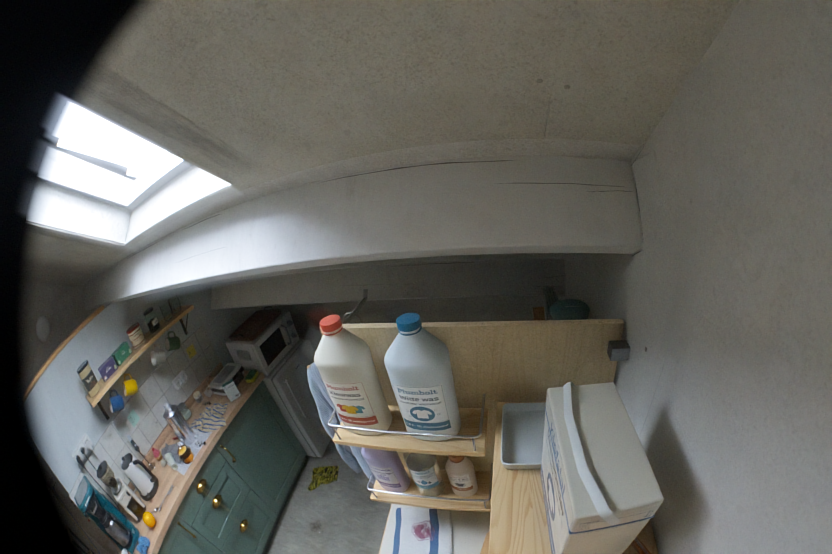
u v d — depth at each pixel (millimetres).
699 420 328
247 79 205
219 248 549
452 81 312
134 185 437
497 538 420
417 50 248
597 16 198
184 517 695
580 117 392
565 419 368
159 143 213
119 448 560
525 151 512
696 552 267
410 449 608
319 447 2008
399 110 360
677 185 364
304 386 1928
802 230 160
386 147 455
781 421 185
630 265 586
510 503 479
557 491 348
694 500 306
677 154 347
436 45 245
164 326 979
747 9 114
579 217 522
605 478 290
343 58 235
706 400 317
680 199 363
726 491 246
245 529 1090
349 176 538
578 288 1127
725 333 285
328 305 2357
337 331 533
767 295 214
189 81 148
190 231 557
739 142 216
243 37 139
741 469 229
